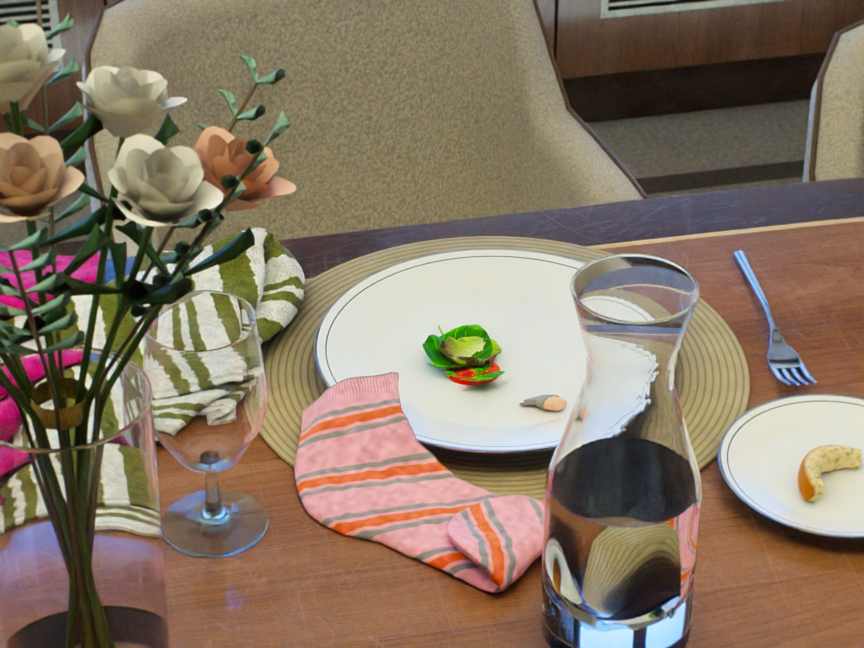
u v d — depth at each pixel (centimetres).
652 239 181.1
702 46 349.1
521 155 220.6
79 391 121.4
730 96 358.9
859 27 200.0
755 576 145.3
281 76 118.0
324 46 213.8
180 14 205.5
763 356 166.8
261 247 169.5
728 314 171.7
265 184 112.5
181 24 205.6
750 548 147.8
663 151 347.9
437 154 223.4
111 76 114.2
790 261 178.2
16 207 107.1
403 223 226.2
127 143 110.0
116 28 201.8
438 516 148.7
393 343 166.5
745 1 346.1
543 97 217.4
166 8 204.7
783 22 349.9
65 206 333.8
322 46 213.7
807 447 156.1
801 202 186.1
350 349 164.7
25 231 327.6
